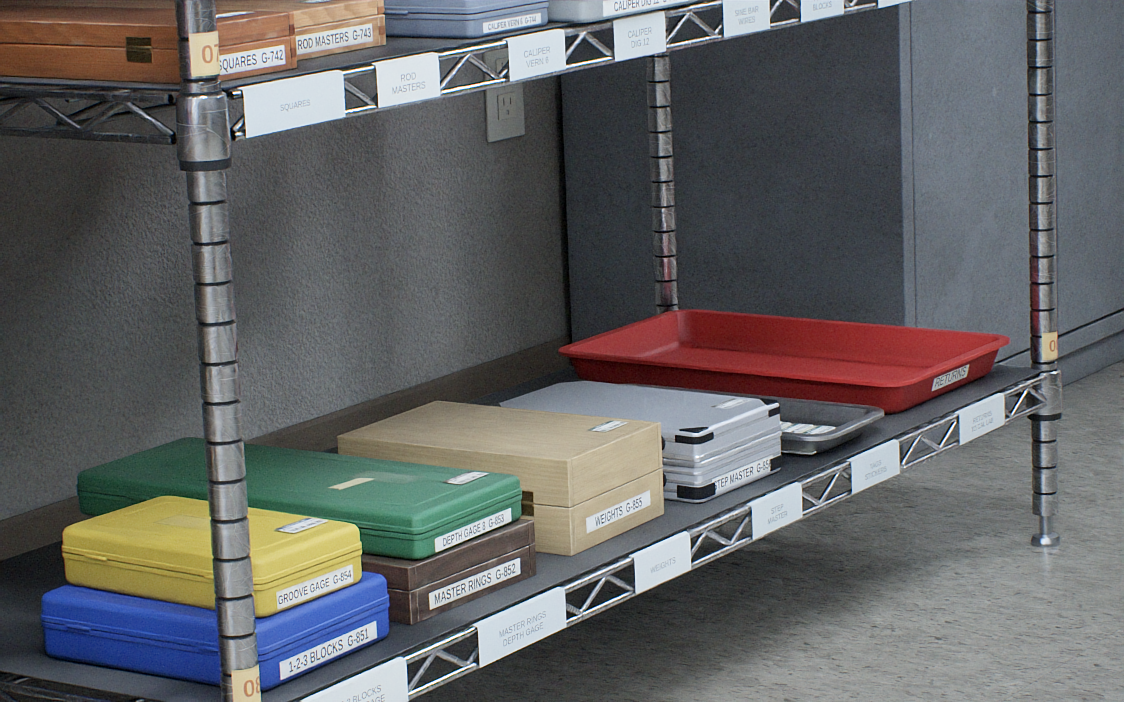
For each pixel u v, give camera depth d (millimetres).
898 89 3298
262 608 2086
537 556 2394
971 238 3459
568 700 2604
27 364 2881
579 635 2787
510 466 2404
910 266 3346
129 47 2003
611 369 2969
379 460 2396
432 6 2200
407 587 2220
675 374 2928
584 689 2631
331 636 2137
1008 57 3499
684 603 2873
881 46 3300
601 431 2466
